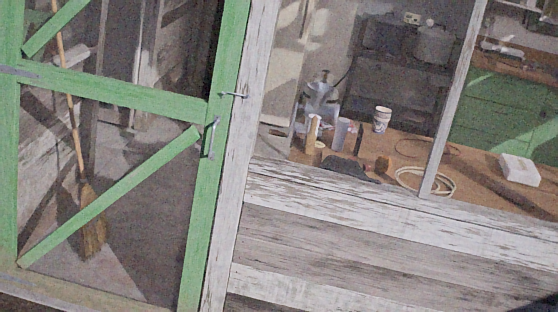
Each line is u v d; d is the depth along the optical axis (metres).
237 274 2.538
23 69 2.316
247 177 2.367
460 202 2.285
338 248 2.424
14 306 2.679
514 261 2.336
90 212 2.514
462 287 2.410
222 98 2.244
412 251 2.382
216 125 2.287
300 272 2.490
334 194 2.340
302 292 2.525
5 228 2.609
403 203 2.295
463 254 2.356
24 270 2.711
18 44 2.287
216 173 2.360
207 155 2.337
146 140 4.510
